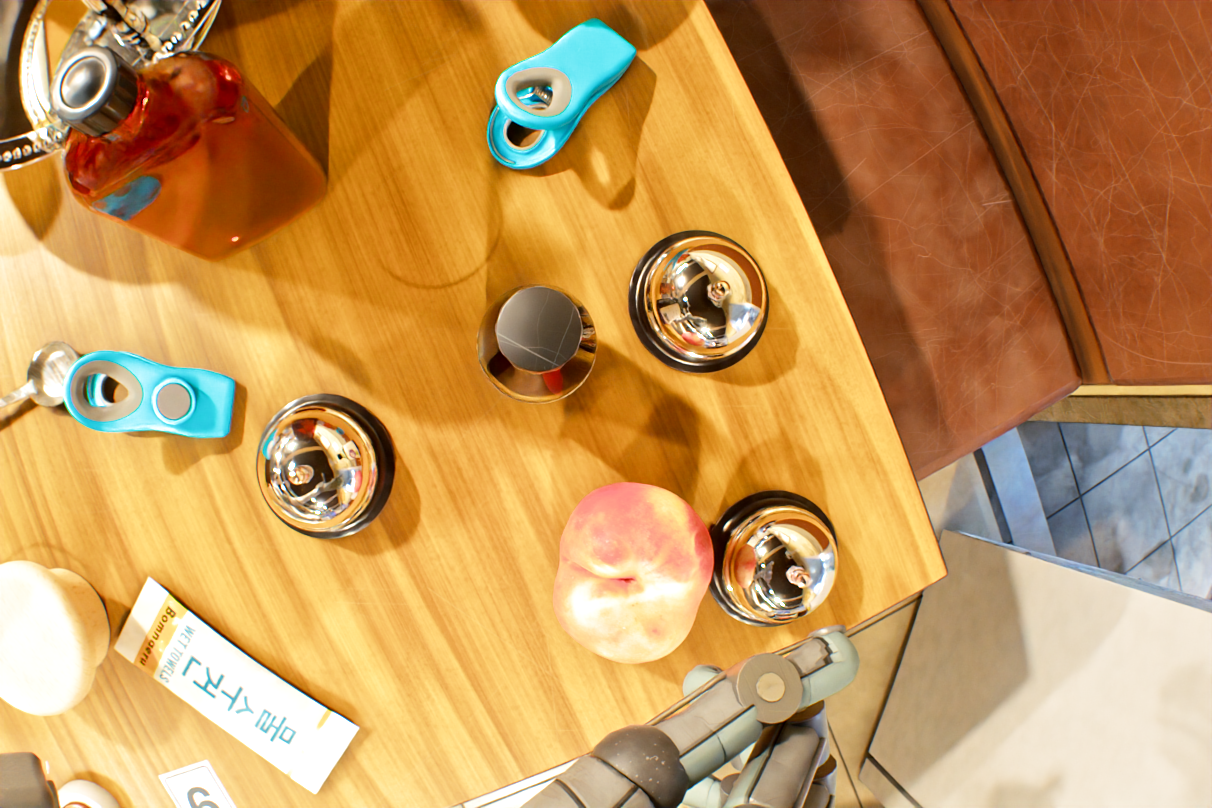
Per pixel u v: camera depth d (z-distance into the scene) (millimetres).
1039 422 1262
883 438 479
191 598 437
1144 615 721
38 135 332
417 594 452
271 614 443
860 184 756
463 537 454
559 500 460
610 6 459
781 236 471
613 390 462
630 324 463
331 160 444
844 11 754
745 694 200
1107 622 779
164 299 434
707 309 421
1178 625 664
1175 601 688
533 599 459
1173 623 672
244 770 441
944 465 774
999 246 773
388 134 447
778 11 746
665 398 465
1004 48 640
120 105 238
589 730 463
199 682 424
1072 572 872
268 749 431
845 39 754
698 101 465
